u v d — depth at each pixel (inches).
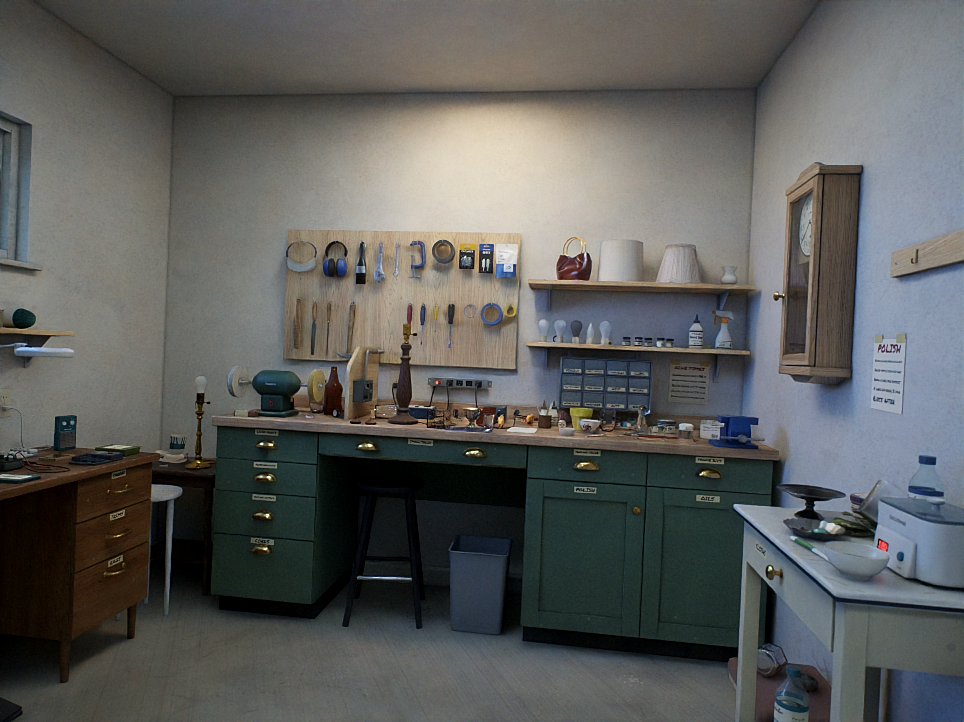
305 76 127.03
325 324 134.19
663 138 125.87
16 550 88.76
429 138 132.35
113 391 125.32
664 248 125.87
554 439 103.43
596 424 109.73
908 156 67.09
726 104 124.22
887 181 71.28
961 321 56.94
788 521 59.95
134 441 132.20
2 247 102.72
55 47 107.63
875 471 71.08
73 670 92.13
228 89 135.20
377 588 128.92
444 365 130.70
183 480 122.09
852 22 82.12
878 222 72.92
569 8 98.19
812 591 50.06
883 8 73.99
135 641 101.80
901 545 47.89
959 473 56.27
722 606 101.19
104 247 121.14
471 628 110.09
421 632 109.57
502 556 108.42
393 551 133.54
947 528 44.88
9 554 88.91
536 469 104.90
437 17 102.51
